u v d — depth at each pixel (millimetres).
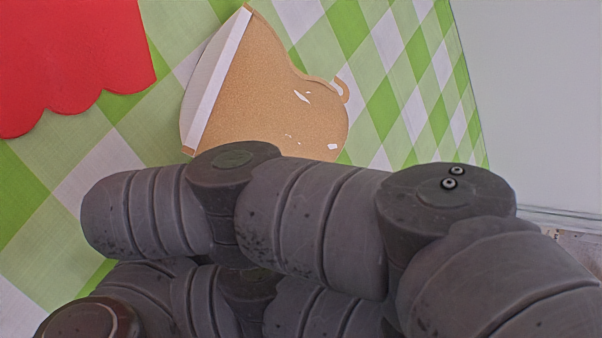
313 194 93
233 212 105
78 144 173
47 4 153
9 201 152
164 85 203
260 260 103
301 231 92
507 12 409
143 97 195
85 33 168
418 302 69
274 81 212
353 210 87
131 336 104
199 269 136
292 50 266
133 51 185
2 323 150
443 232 73
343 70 307
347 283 89
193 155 197
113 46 178
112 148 186
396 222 77
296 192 95
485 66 473
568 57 402
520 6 395
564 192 534
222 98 202
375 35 335
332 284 93
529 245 65
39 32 152
